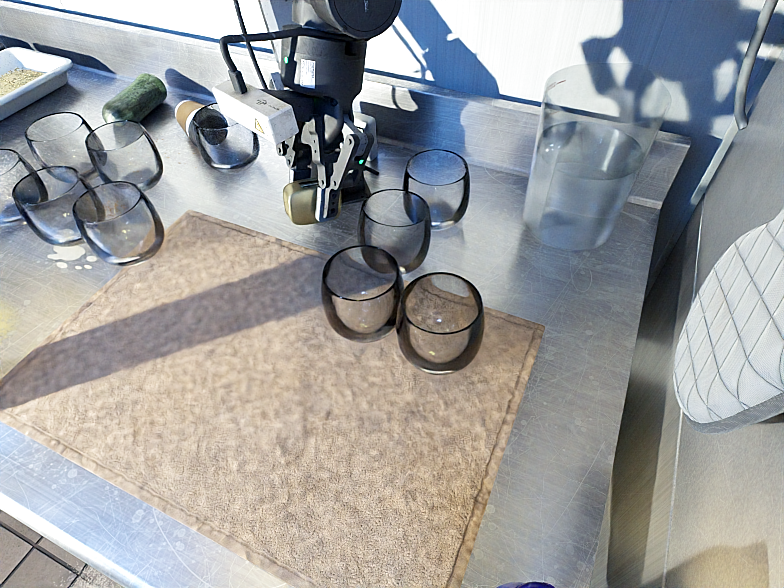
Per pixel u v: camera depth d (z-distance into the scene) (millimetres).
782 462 269
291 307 600
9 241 697
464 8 674
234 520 445
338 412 510
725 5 554
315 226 702
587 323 581
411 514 444
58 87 980
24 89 907
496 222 698
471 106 725
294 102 440
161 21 914
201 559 428
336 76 429
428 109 759
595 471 469
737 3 549
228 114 447
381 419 504
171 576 421
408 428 497
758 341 234
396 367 544
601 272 632
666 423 495
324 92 434
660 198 703
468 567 420
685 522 370
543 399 519
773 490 269
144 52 929
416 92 746
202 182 775
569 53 658
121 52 956
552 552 425
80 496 466
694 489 373
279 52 621
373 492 457
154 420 508
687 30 585
